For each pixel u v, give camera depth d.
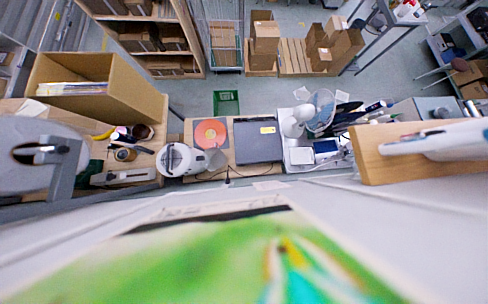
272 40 1.480
